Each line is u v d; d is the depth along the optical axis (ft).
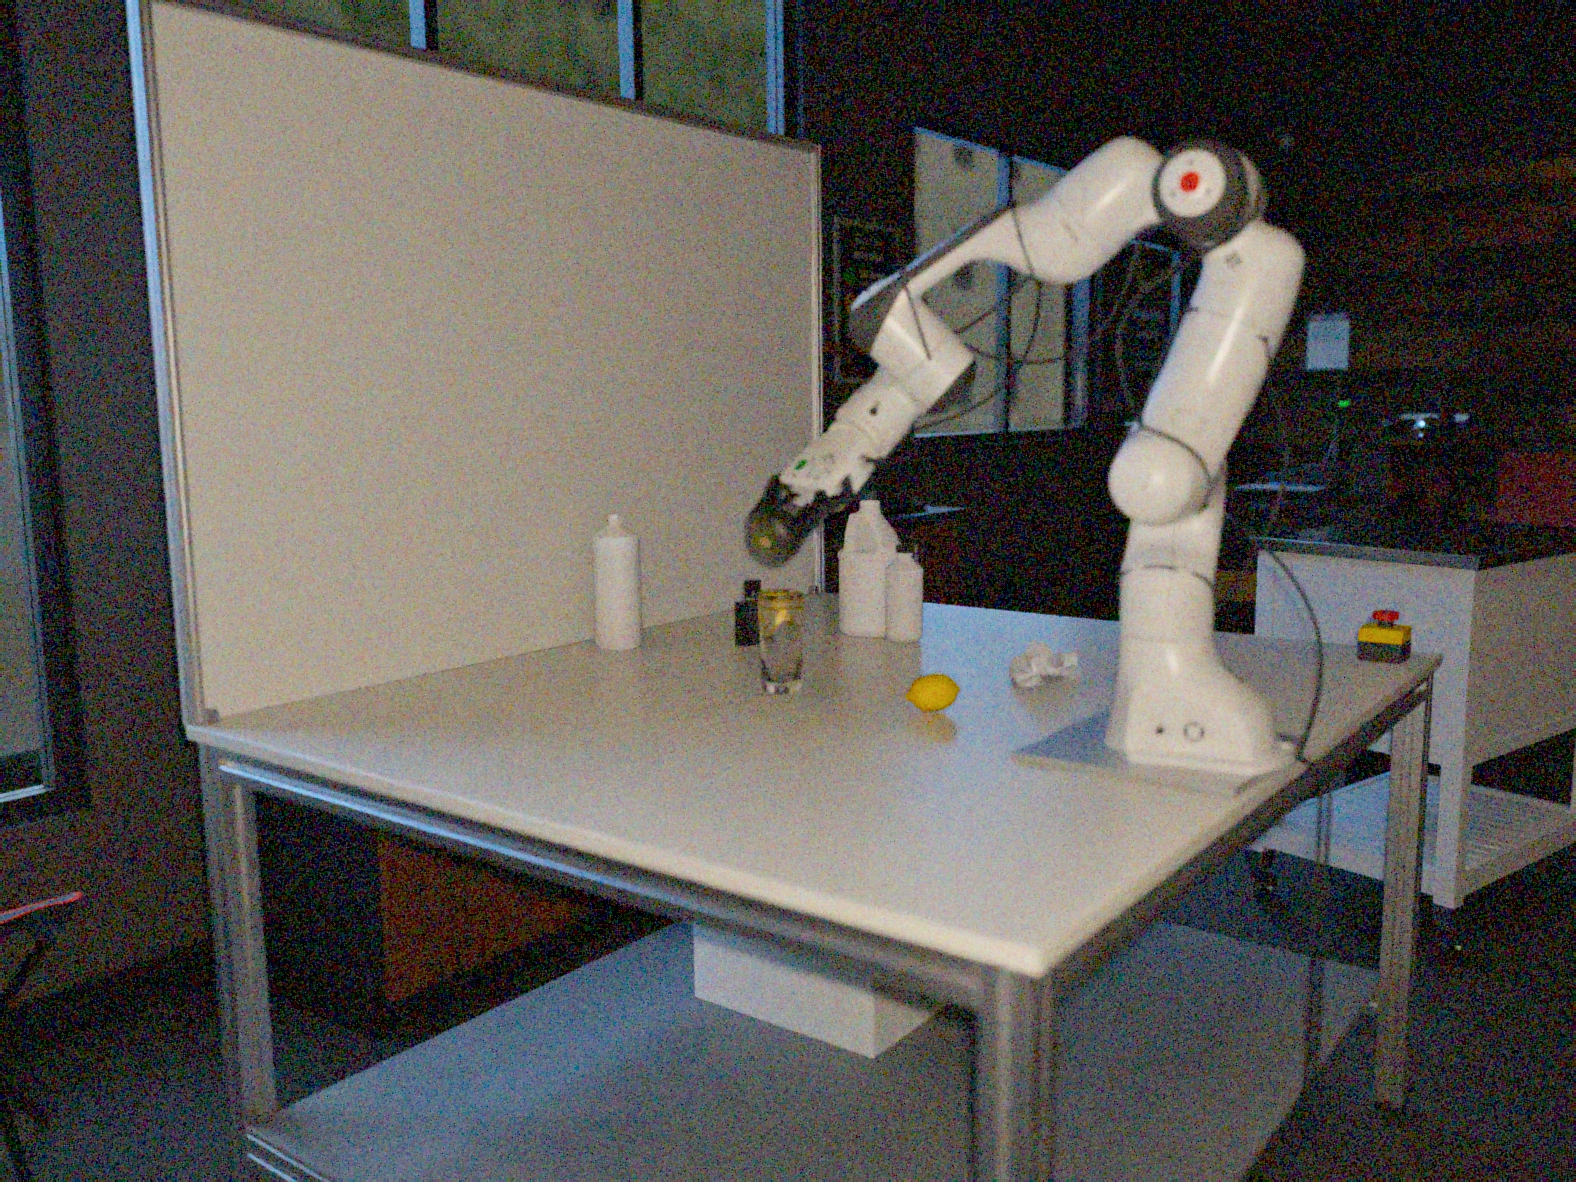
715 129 8.489
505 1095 6.464
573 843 4.534
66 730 8.757
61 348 8.407
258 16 5.997
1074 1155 5.901
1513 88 21.654
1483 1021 8.749
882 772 5.155
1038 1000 3.581
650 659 7.422
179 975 9.324
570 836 4.539
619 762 5.339
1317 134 23.527
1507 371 22.211
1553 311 21.701
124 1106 7.888
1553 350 21.777
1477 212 22.190
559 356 7.664
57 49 8.253
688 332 8.527
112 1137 7.557
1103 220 5.103
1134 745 5.236
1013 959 3.531
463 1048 6.936
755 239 8.991
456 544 7.178
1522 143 21.672
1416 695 7.072
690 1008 7.360
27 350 8.385
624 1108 6.333
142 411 8.850
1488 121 21.924
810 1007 6.989
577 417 7.814
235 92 5.991
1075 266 5.222
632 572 7.664
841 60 14.825
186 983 9.370
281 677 6.401
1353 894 10.971
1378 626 7.184
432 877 8.615
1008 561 18.957
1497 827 10.496
